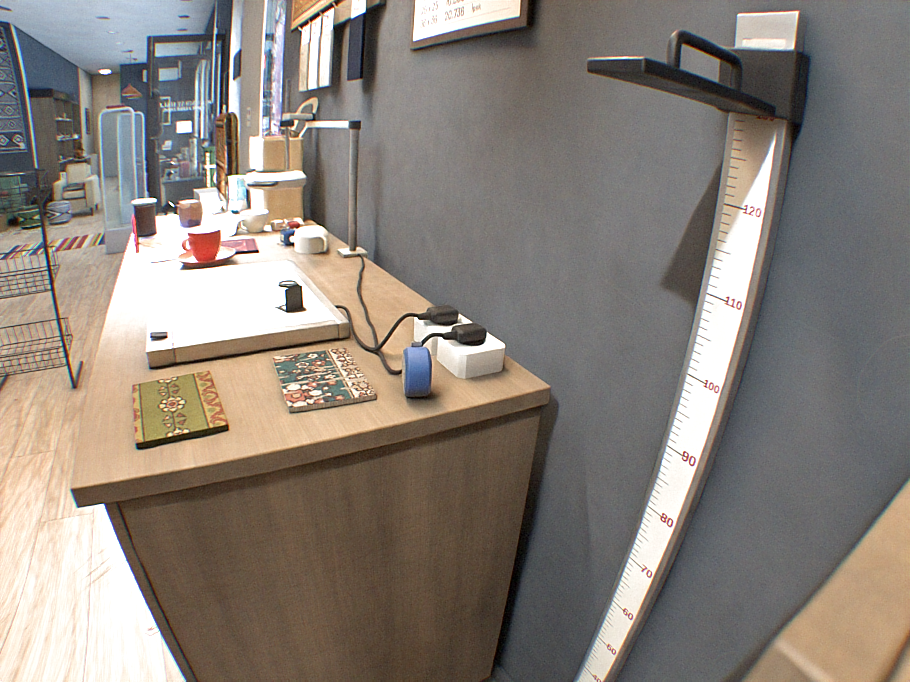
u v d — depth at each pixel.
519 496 0.851
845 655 0.073
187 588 0.594
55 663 1.012
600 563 0.785
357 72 1.276
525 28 0.749
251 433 0.605
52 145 6.670
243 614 0.657
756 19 0.408
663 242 0.605
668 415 0.635
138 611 1.208
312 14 1.664
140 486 0.506
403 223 1.253
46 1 4.822
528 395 0.752
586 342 0.756
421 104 1.088
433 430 0.687
